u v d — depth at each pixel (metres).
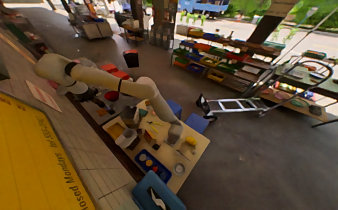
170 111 0.536
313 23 7.604
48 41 4.240
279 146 1.605
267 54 2.053
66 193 0.183
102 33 4.508
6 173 0.137
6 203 0.116
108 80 0.356
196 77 2.845
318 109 1.891
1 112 0.213
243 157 1.473
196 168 1.357
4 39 0.827
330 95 1.491
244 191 1.216
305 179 1.322
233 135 1.701
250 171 1.358
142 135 0.944
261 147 1.583
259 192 1.215
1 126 0.187
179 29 5.510
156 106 0.508
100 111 1.089
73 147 0.341
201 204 1.126
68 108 0.704
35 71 0.295
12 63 0.530
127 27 3.913
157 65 3.222
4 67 0.303
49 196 0.157
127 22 3.886
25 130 0.225
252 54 2.460
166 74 2.888
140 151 0.814
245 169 1.372
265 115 2.019
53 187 0.173
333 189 1.263
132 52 2.682
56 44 4.056
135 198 0.392
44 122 0.312
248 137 1.687
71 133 0.417
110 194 0.295
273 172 1.361
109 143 0.855
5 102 0.246
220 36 2.549
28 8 9.899
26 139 0.208
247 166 1.397
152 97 0.422
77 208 0.177
